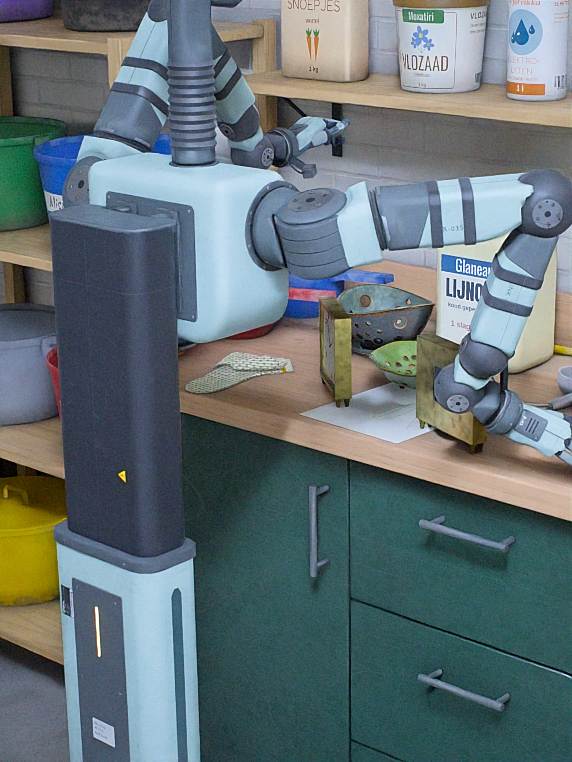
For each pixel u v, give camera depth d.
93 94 3.748
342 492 2.704
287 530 2.810
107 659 2.370
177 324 2.300
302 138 2.802
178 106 2.282
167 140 3.502
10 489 3.878
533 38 2.773
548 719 2.530
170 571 2.301
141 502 2.270
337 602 2.771
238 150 2.721
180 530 2.321
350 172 3.306
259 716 2.969
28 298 4.074
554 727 2.526
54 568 3.816
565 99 2.827
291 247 2.196
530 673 2.532
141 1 3.210
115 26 3.212
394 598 2.683
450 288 2.923
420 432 2.616
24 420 3.693
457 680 2.635
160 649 2.320
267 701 2.946
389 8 3.148
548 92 2.800
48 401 3.712
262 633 2.912
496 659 2.571
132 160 2.361
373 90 2.968
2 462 4.304
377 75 3.165
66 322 2.282
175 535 2.315
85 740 2.454
